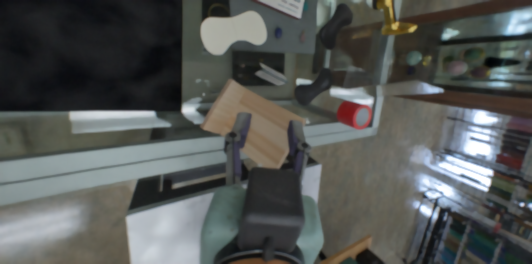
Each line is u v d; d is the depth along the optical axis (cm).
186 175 91.9
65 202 97.9
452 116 311.5
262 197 7.3
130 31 22.7
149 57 24.0
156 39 24.0
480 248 287.6
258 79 78.1
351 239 243.5
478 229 272.1
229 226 8.1
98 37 21.5
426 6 209.3
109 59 22.3
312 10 59.3
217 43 27.6
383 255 300.9
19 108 20.1
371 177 233.9
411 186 296.1
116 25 22.0
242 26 28.8
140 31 23.1
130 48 23.0
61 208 97.7
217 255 7.9
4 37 18.7
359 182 223.5
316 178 54.2
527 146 243.0
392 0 38.5
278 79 32.2
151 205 35.4
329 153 186.3
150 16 23.2
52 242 99.3
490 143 266.7
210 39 27.0
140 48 23.4
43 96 20.6
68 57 20.8
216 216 8.3
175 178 99.4
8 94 19.6
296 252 7.9
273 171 8.5
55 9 19.7
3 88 19.4
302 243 8.3
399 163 260.8
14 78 19.5
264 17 52.5
